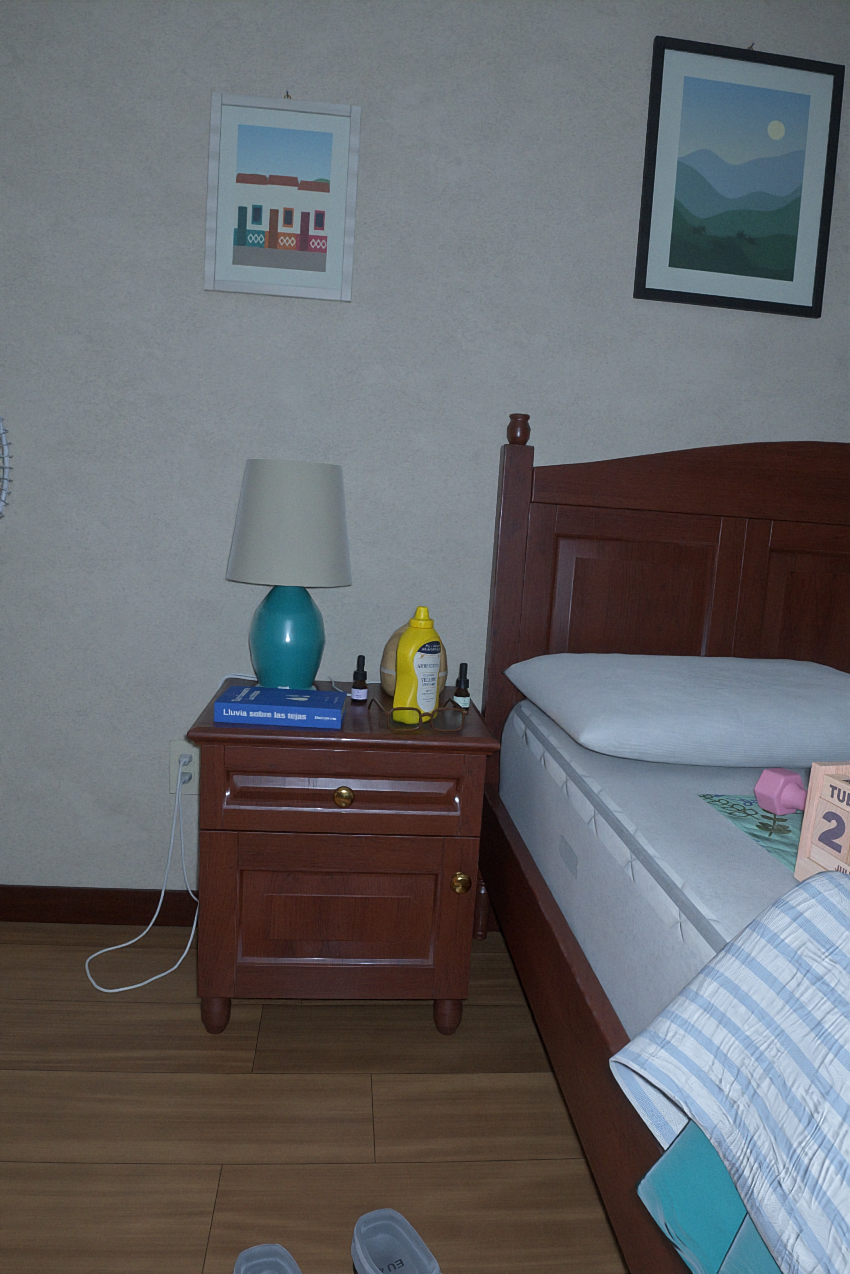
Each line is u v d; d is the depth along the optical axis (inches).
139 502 62.92
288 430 63.18
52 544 62.75
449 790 51.89
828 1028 20.41
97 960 61.89
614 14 60.75
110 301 60.51
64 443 61.73
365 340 62.71
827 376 66.57
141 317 60.90
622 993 35.94
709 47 61.13
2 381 60.62
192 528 63.59
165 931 66.97
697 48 61.06
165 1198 40.54
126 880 67.31
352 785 51.17
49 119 58.17
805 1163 18.33
